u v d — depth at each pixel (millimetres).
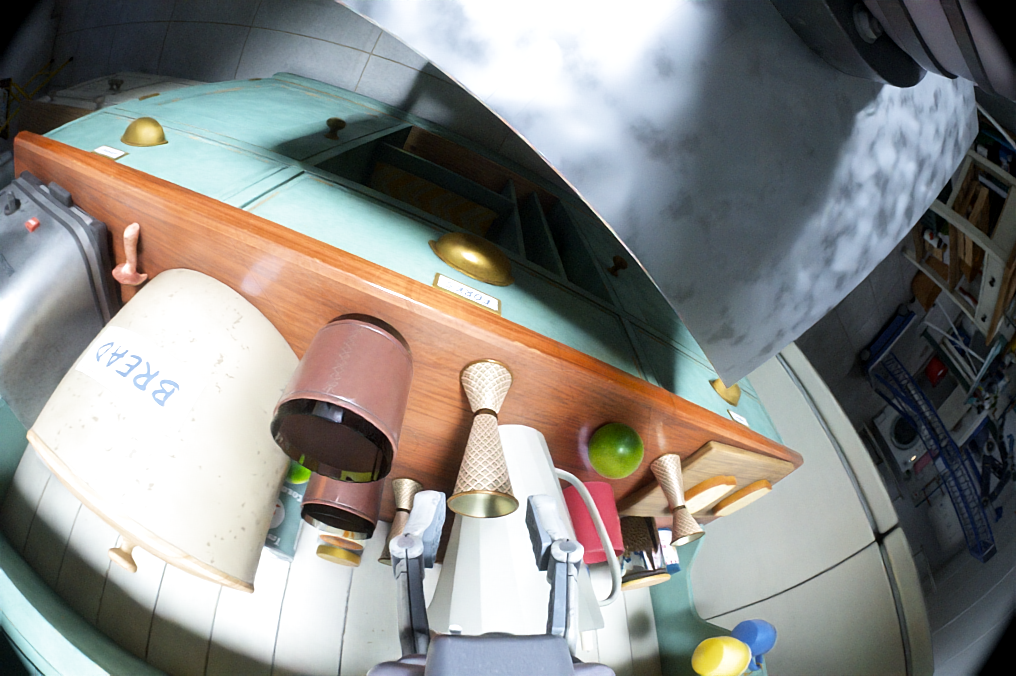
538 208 789
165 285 172
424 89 796
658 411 318
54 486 143
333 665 294
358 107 691
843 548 361
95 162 114
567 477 325
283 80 645
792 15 78
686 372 468
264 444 201
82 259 122
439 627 175
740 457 376
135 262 170
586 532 361
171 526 103
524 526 226
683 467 385
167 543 95
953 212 393
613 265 671
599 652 482
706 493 411
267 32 575
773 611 426
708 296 225
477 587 187
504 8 112
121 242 165
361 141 487
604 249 735
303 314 232
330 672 282
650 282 764
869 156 130
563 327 357
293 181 295
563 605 76
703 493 409
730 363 274
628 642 518
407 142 809
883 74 60
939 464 762
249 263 199
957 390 1208
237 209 193
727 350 263
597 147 161
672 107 142
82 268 123
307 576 381
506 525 227
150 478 103
